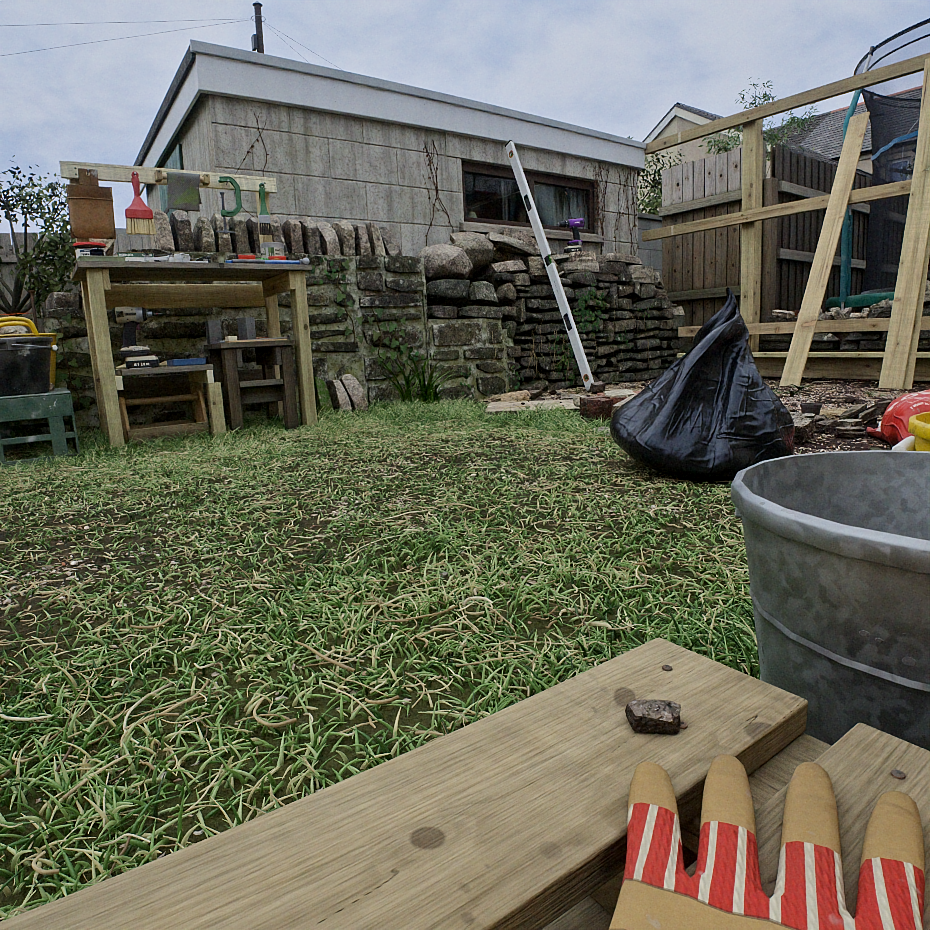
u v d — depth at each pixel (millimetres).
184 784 469
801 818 224
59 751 507
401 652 661
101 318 2131
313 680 612
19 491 1567
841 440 1820
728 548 939
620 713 317
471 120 3984
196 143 3440
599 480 1414
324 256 3138
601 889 326
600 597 781
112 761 479
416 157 3847
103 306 2129
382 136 3699
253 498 1396
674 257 5733
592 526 1102
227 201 3253
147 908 209
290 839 241
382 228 3535
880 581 314
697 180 5408
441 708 564
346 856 232
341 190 3602
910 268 3295
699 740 291
